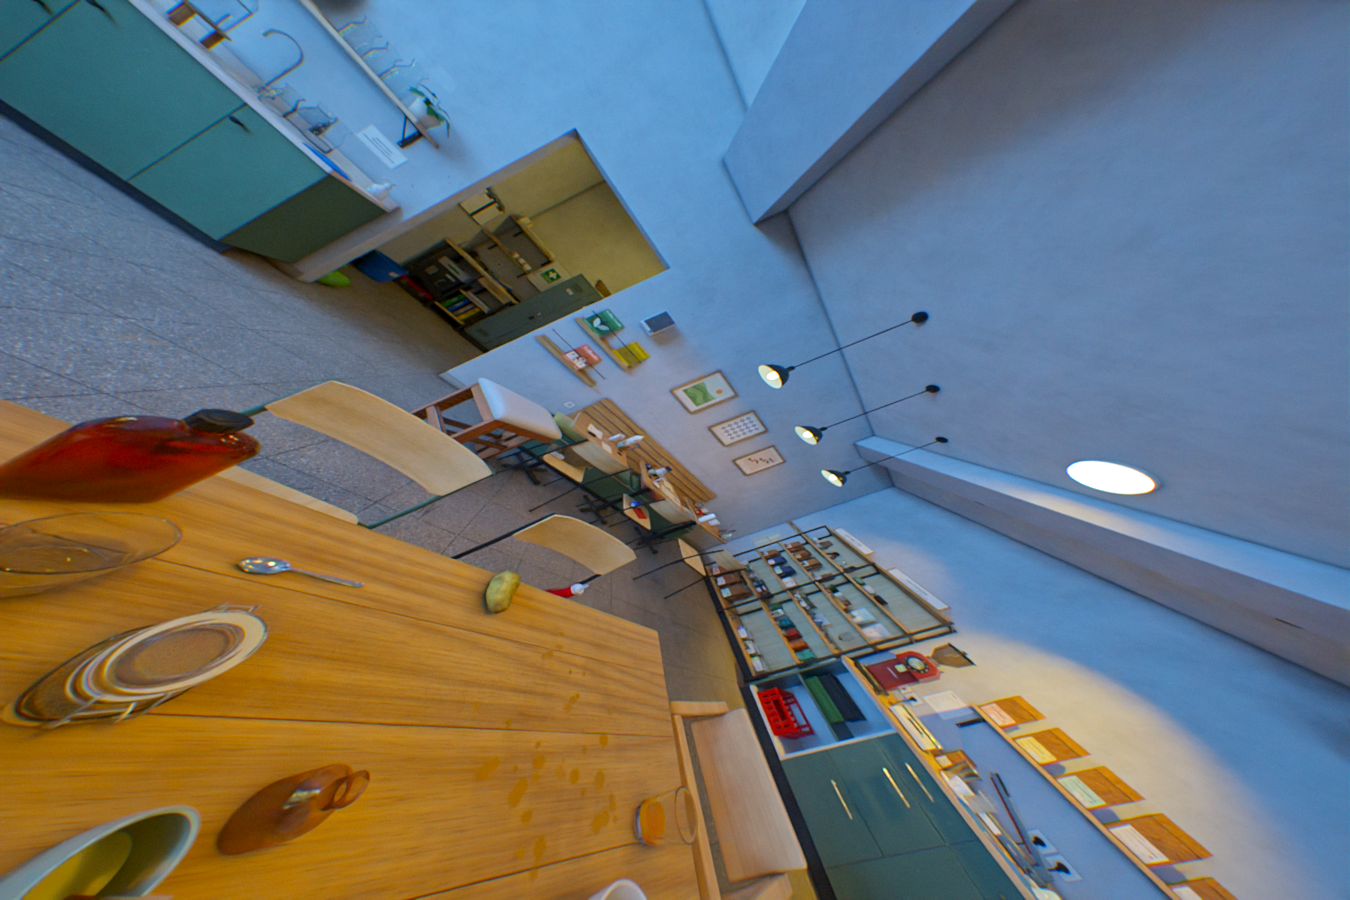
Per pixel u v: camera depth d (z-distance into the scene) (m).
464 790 0.339
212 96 1.239
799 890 1.355
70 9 1.084
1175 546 1.518
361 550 0.441
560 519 0.838
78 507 0.285
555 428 1.827
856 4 0.947
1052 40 0.867
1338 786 1.375
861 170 1.502
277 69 1.422
